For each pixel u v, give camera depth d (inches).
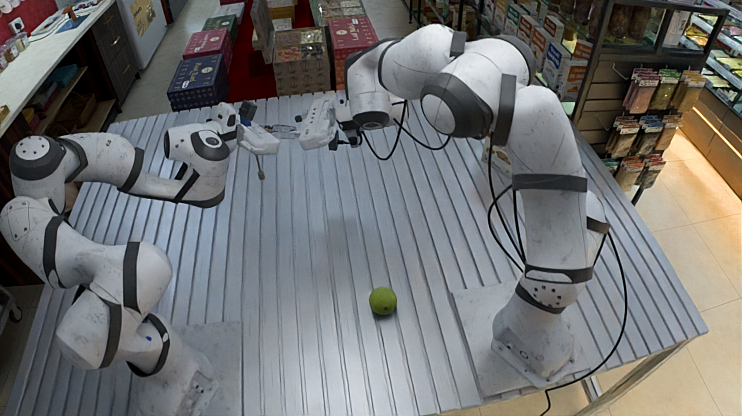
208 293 42.48
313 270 44.40
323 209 50.36
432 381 35.82
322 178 54.04
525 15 76.56
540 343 32.96
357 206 50.28
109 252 25.28
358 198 50.82
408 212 49.10
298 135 43.51
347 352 37.51
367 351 37.54
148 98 136.73
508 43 24.71
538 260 25.57
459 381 35.24
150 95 138.06
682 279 81.00
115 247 25.99
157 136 60.93
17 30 97.84
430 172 53.70
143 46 148.23
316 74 71.12
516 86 23.65
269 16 75.02
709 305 75.67
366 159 55.66
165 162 56.55
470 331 37.94
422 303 40.86
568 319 38.16
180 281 42.94
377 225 48.48
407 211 49.29
